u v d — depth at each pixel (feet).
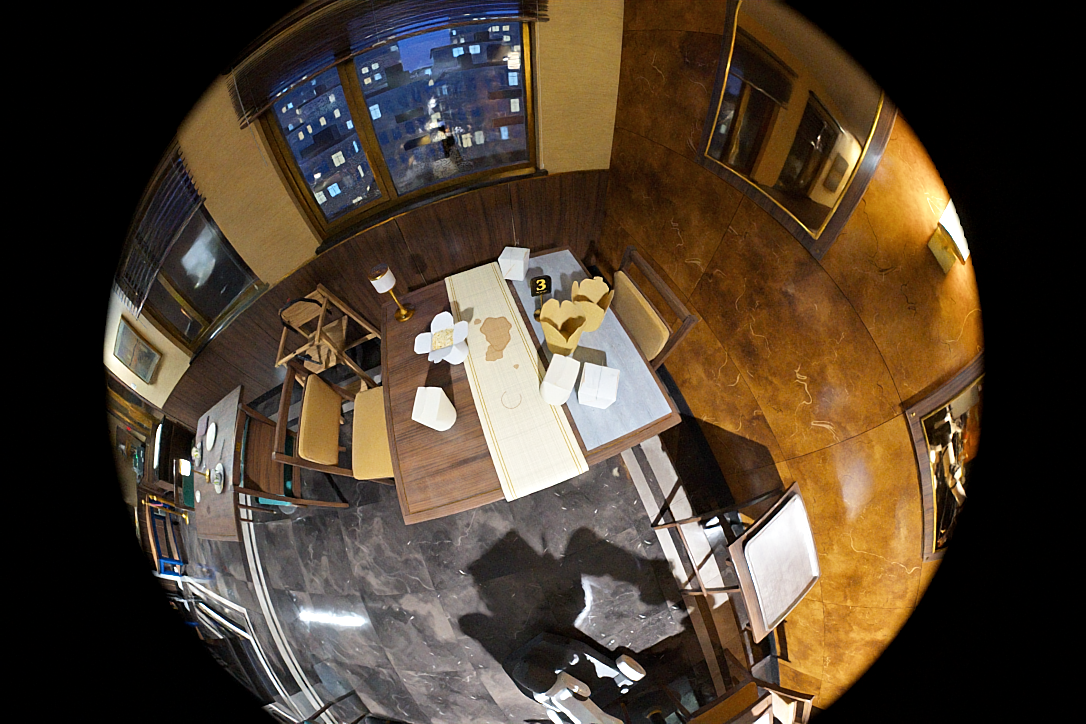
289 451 3.082
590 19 1.262
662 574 3.461
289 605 2.437
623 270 3.164
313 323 4.299
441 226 4.044
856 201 0.712
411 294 3.248
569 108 2.805
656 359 3.157
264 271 2.731
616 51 1.842
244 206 1.605
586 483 4.357
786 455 2.442
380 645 2.551
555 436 2.341
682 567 3.478
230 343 3.085
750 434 3.125
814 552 1.433
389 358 2.775
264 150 1.202
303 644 1.883
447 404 2.263
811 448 2.006
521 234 4.885
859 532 1.040
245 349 3.513
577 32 1.502
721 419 3.753
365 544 3.683
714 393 3.789
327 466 2.539
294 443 3.242
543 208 4.498
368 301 4.664
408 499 2.060
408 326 2.984
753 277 2.377
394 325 3.005
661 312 4.569
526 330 2.888
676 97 1.845
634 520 3.997
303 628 2.196
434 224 3.948
